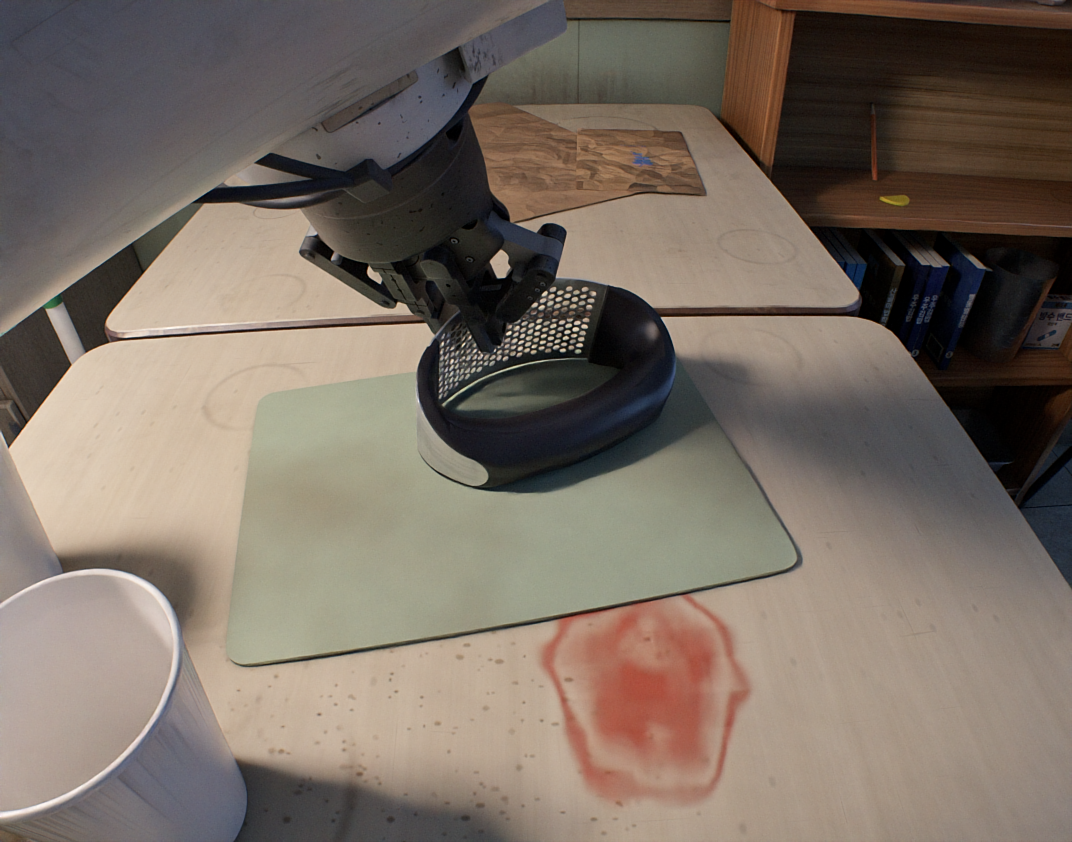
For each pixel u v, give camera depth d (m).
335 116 0.180
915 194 0.931
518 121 0.873
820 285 0.534
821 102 0.943
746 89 0.840
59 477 0.382
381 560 0.331
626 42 0.910
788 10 0.697
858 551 0.331
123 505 0.364
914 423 0.404
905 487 0.363
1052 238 1.081
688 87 0.952
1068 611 0.296
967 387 1.300
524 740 0.265
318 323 0.509
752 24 0.793
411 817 0.241
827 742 0.258
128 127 0.066
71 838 0.162
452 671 0.289
